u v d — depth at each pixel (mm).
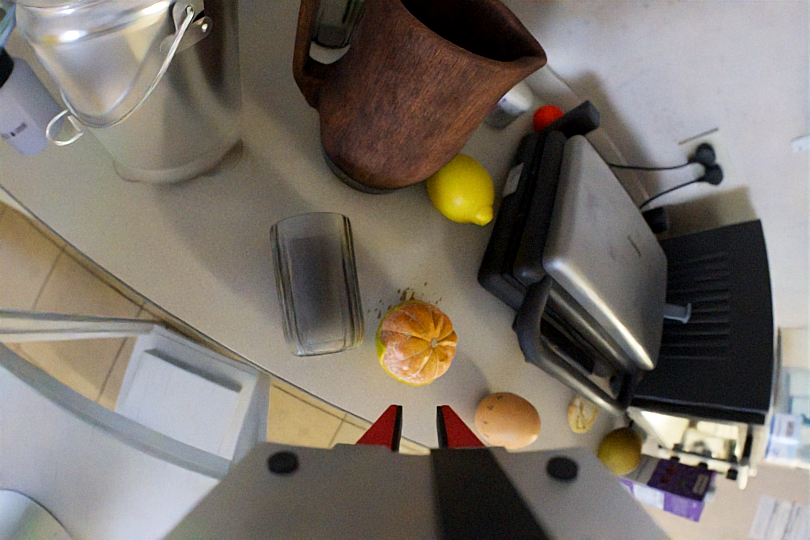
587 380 260
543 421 356
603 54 289
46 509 153
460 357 309
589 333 270
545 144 281
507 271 267
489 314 326
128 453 198
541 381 355
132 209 202
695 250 339
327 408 1143
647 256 288
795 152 157
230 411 792
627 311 256
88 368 816
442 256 307
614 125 384
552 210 248
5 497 126
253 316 239
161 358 742
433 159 205
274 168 249
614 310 245
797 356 377
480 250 327
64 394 199
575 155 247
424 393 292
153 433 244
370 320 276
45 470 161
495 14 138
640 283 273
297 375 249
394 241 288
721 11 114
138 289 204
